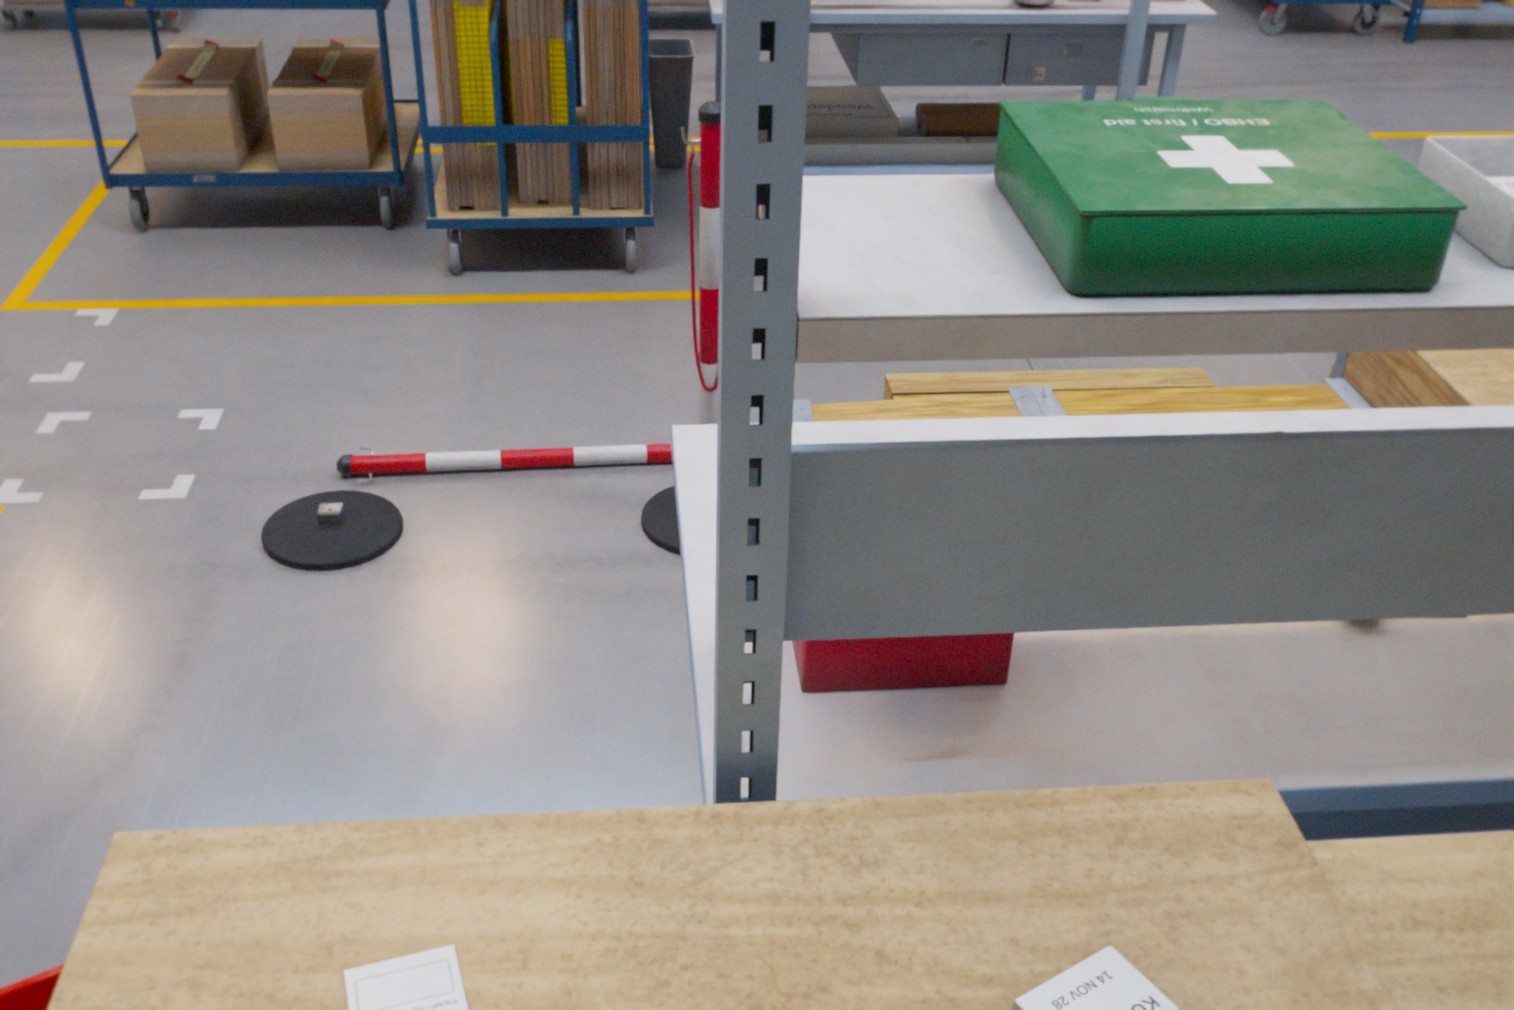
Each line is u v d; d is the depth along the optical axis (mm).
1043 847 1135
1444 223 1016
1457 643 1501
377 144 4788
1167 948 1054
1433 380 3275
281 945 1037
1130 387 3607
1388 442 1161
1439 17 6887
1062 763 1334
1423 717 1401
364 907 1068
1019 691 1419
